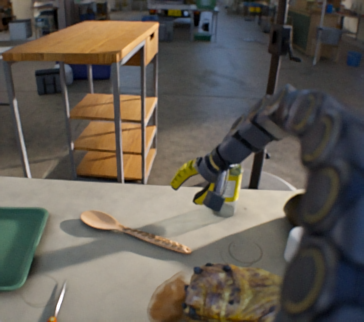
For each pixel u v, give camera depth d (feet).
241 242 2.531
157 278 2.215
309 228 0.650
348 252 0.535
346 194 0.585
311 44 20.269
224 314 1.538
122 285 2.154
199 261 2.357
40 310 1.945
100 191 3.102
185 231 2.640
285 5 4.833
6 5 26.824
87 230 2.624
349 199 0.584
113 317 1.932
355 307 0.503
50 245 2.458
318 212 0.631
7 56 4.236
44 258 2.338
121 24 6.616
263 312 1.482
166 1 27.868
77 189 3.121
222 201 1.571
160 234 2.605
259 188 6.709
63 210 2.838
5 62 4.281
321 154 0.735
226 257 2.392
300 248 0.644
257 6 41.445
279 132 1.362
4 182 3.188
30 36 25.172
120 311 1.973
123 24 6.616
